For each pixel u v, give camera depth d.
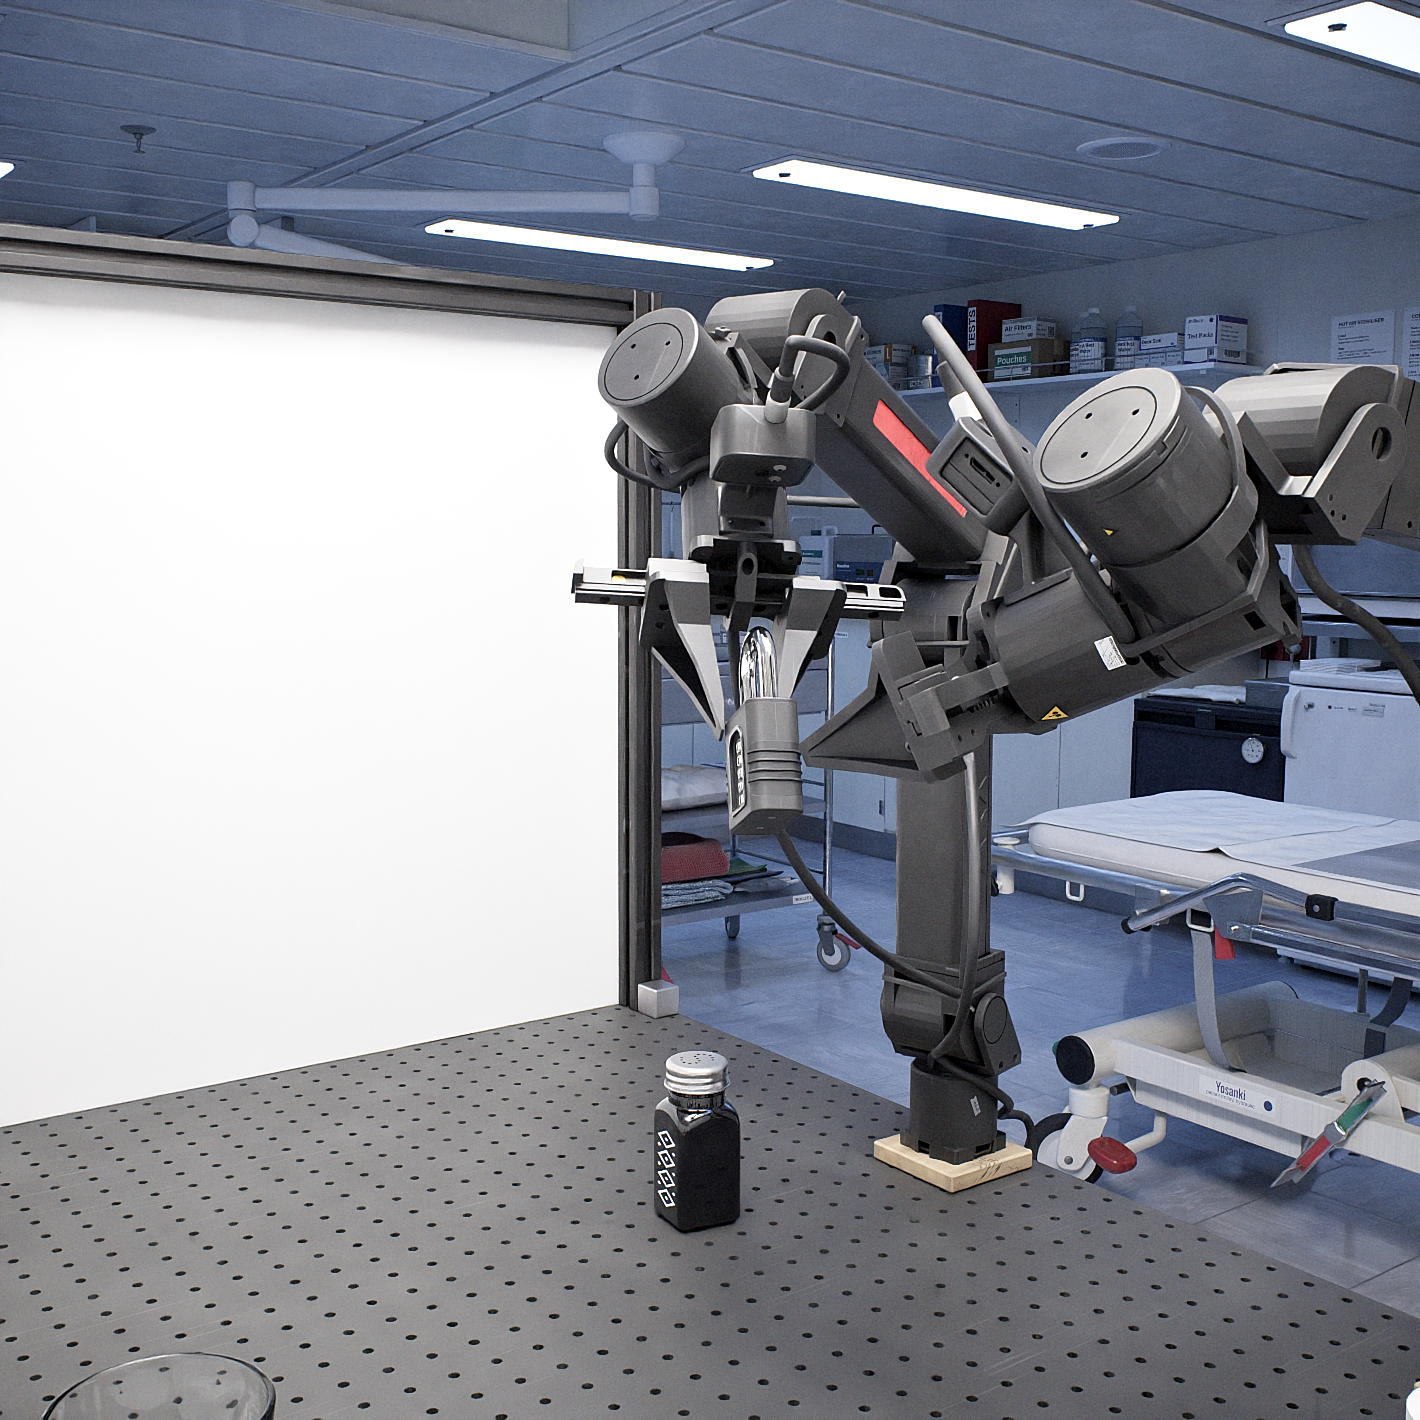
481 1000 1.454
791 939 4.858
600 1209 1.078
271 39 3.104
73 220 4.957
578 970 1.511
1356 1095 2.649
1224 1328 0.921
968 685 0.651
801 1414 0.830
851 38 3.082
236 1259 1.003
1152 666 0.648
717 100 3.534
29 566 1.193
